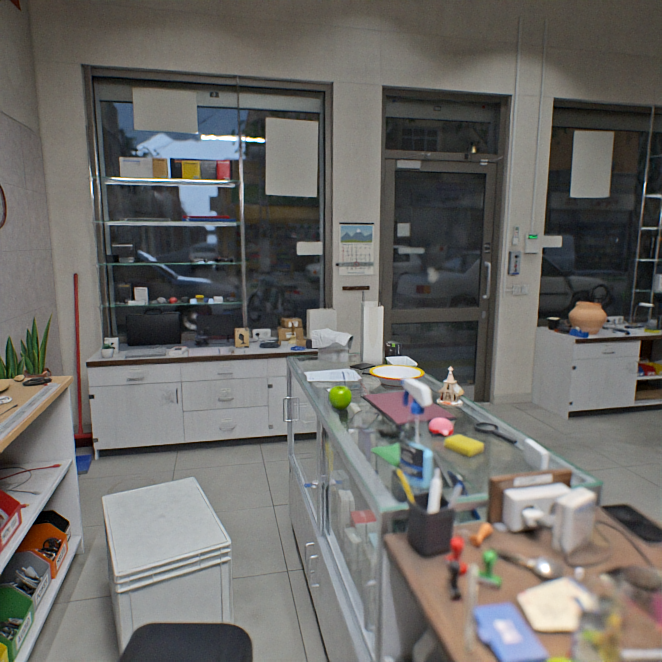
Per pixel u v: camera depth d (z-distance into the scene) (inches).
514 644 30.05
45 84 138.09
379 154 161.34
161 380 138.43
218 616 74.02
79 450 145.25
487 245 178.21
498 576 36.96
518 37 164.40
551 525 42.95
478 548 40.33
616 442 151.53
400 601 43.06
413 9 155.97
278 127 156.79
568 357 168.48
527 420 170.11
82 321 150.52
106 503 83.10
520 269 179.28
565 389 170.53
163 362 136.91
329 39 152.12
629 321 194.14
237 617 80.85
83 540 101.59
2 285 111.27
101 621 79.95
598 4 168.76
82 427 155.28
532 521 41.12
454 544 37.13
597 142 181.47
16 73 124.27
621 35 172.45
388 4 154.10
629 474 130.67
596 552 39.83
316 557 73.33
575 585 35.39
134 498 85.19
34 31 135.46
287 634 77.35
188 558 70.34
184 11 142.41
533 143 172.18
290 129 157.67
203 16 143.67
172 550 70.88
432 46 159.16
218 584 73.19
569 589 34.98
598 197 185.36
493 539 41.55
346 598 60.92
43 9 135.05
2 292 111.13
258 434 147.15
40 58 136.81
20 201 123.42
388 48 156.33
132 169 144.78
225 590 73.89
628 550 40.09
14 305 117.42
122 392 136.67
